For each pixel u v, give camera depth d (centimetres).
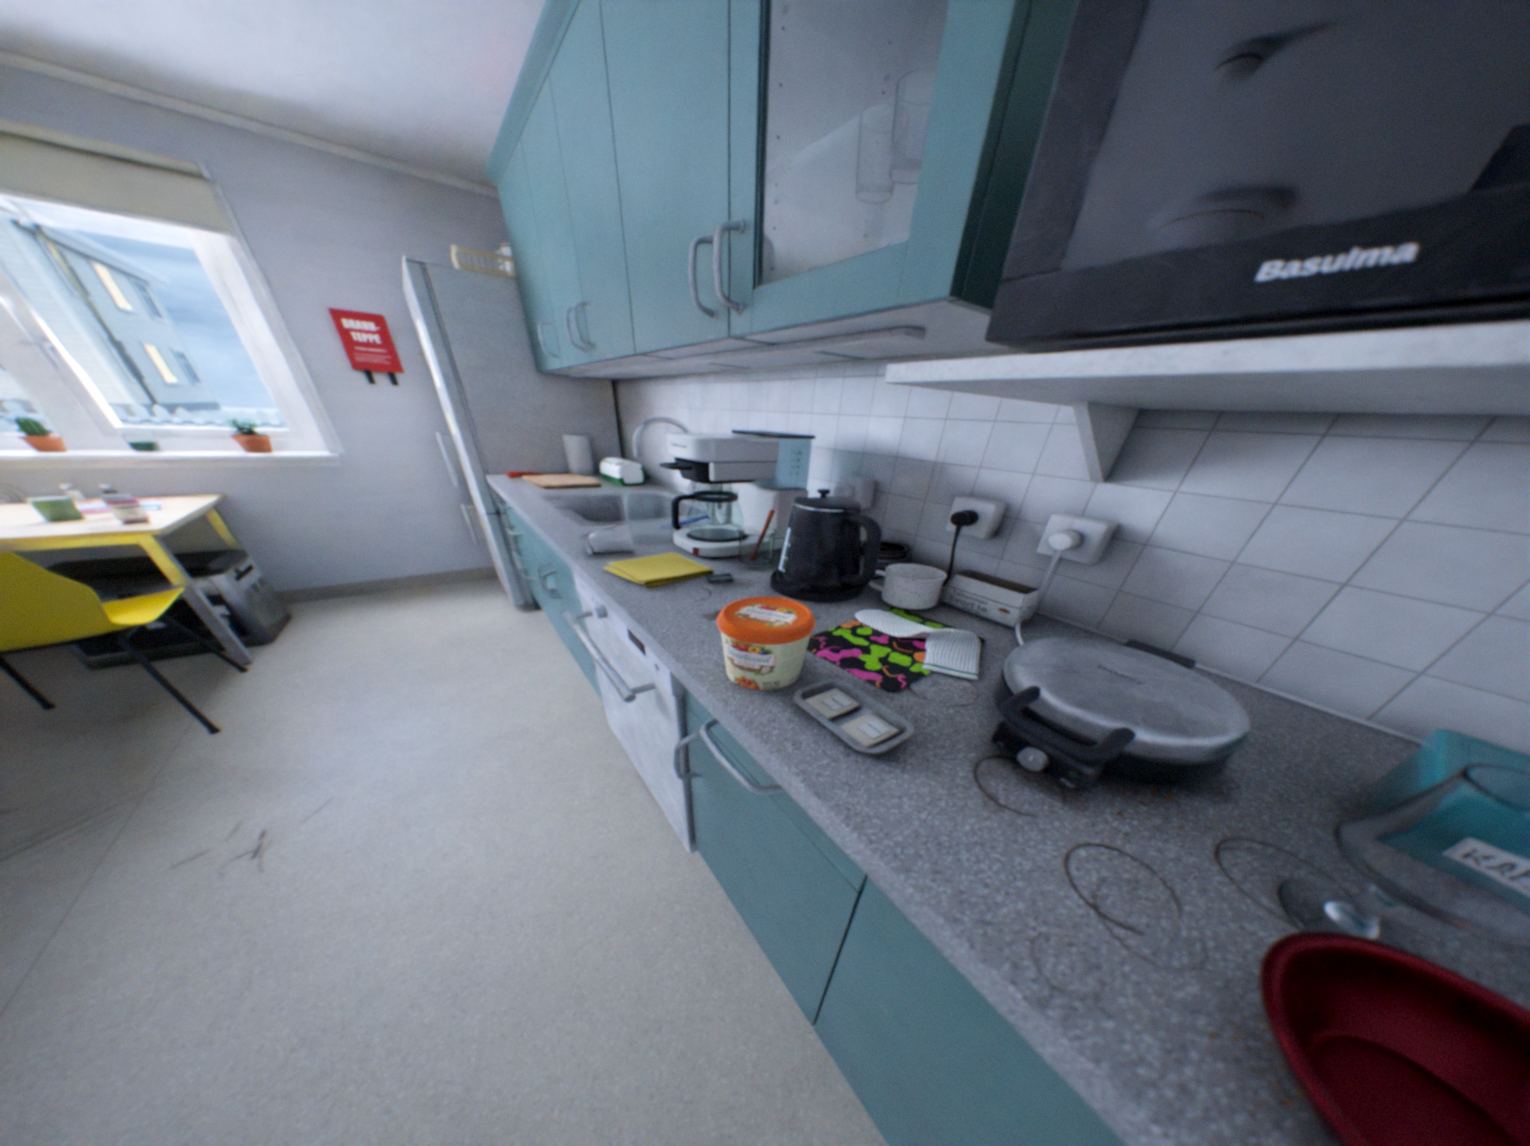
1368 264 21.0
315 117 154.8
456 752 140.4
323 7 110.3
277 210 171.5
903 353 84.3
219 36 121.3
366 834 112.6
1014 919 30.1
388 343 202.6
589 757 141.4
